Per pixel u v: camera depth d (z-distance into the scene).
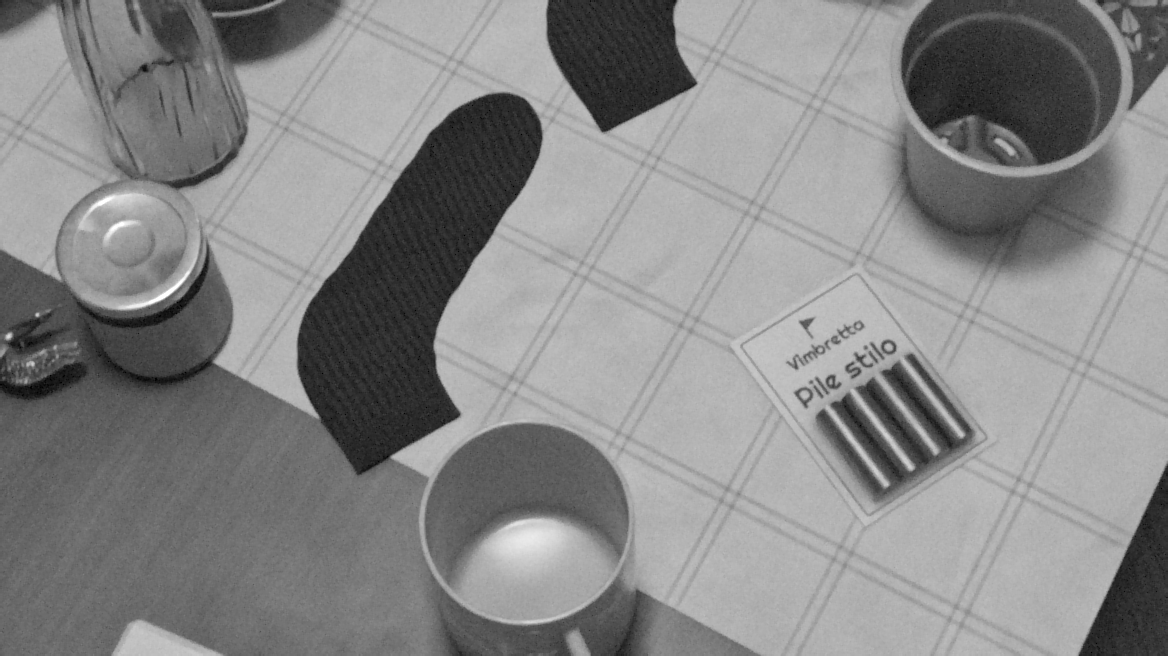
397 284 1.062
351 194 1.089
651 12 1.120
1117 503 1.007
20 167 1.101
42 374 1.025
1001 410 1.029
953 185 1.011
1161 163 1.086
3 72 1.126
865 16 1.129
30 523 1.016
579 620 0.878
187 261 0.974
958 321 1.050
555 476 0.961
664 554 1.001
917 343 1.044
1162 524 1.788
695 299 1.059
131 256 0.977
